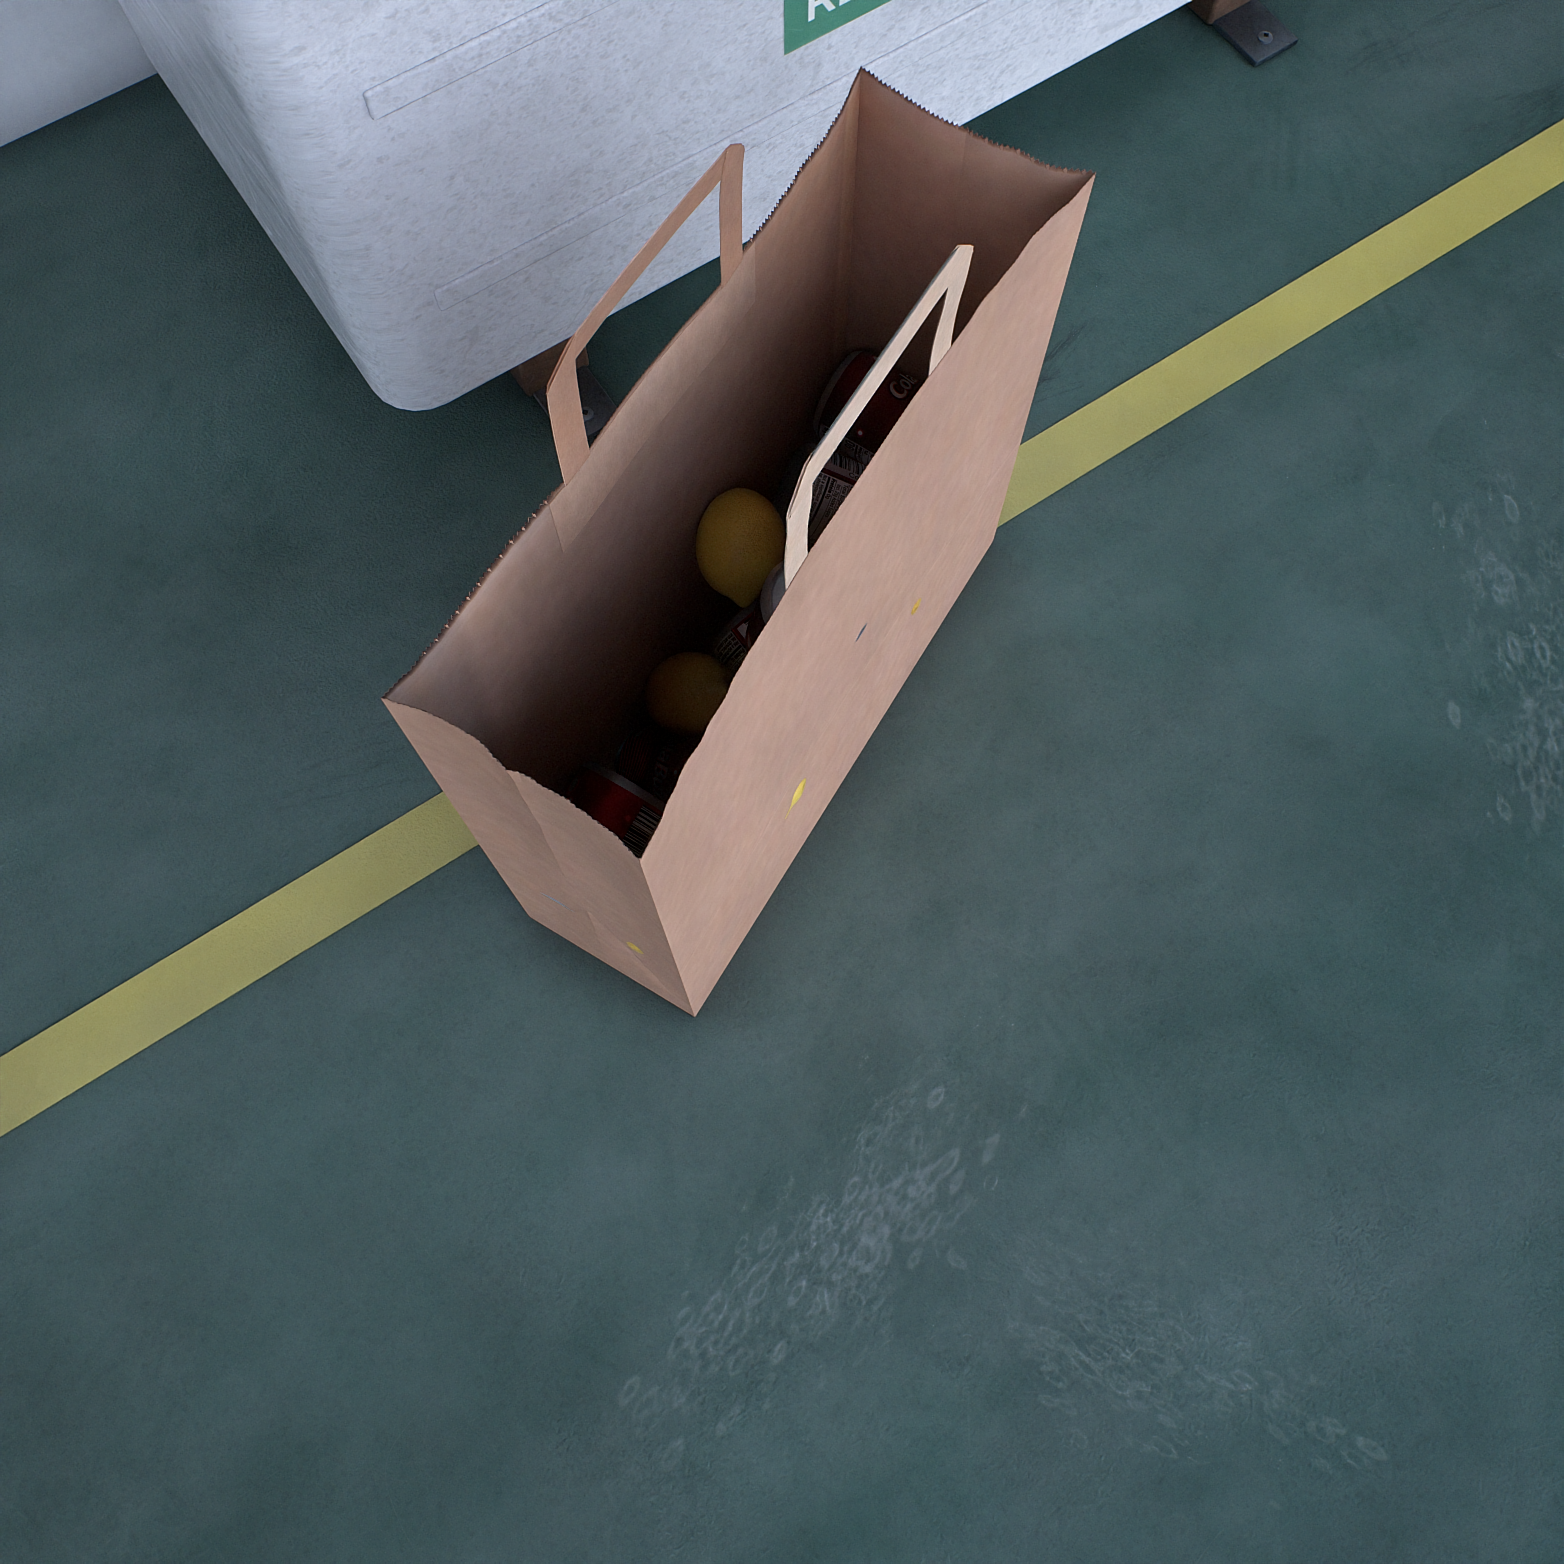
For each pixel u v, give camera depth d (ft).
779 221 2.489
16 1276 3.058
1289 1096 3.186
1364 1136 3.156
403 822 3.404
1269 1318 3.027
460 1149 3.148
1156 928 3.318
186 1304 3.038
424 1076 3.202
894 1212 3.101
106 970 3.286
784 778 2.852
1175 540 3.668
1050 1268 3.062
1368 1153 3.143
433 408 3.527
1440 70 4.205
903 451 2.421
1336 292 3.928
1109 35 3.884
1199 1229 3.089
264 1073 3.205
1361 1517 2.897
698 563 2.930
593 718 2.996
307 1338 3.015
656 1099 3.185
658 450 2.557
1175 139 4.117
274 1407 2.969
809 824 3.342
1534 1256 3.069
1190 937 3.310
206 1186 3.121
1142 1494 2.912
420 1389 2.981
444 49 2.685
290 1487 2.918
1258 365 3.846
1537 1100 3.182
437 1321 3.026
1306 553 3.655
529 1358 3.001
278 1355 3.004
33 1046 3.222
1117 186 4.059
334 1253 3.073
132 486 3.725
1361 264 3.960
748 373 2.758
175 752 3.470
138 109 4.158
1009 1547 2.879
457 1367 2.995
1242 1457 2.935
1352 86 4.184
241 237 4.000
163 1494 2.913
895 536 2.687
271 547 3.663
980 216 2.659
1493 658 3.553
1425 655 3.556
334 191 2.819
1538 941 3.306
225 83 2.703
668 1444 2.945
